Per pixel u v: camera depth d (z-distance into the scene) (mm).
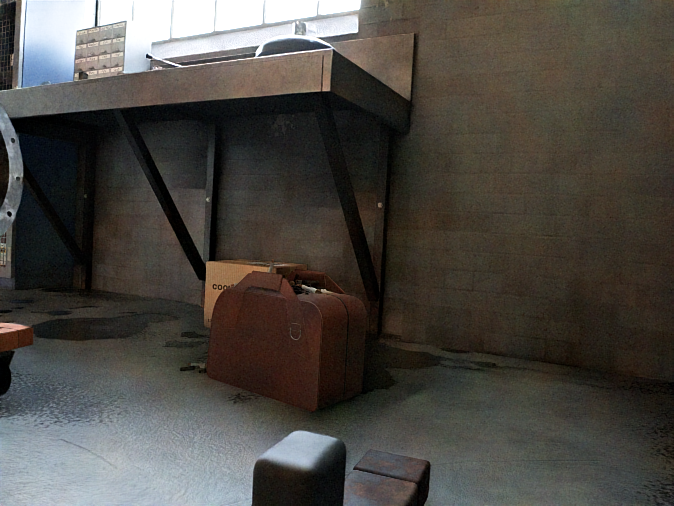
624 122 1642
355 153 2175
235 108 2257
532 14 1761
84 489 776
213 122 2429
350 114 2183
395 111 1921
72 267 2962
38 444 916
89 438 957
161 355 1579
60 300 2457
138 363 1477
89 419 1047
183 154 2596
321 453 424
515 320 1800
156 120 2625
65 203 2897
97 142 2878
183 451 930
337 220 2216
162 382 1319
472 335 1868
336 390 1198
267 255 2378
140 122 2702
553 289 1744
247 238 2426
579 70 1698
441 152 1910
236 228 2454
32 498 739
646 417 1243
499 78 1814
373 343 1920
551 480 893
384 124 2066
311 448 430
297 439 447
